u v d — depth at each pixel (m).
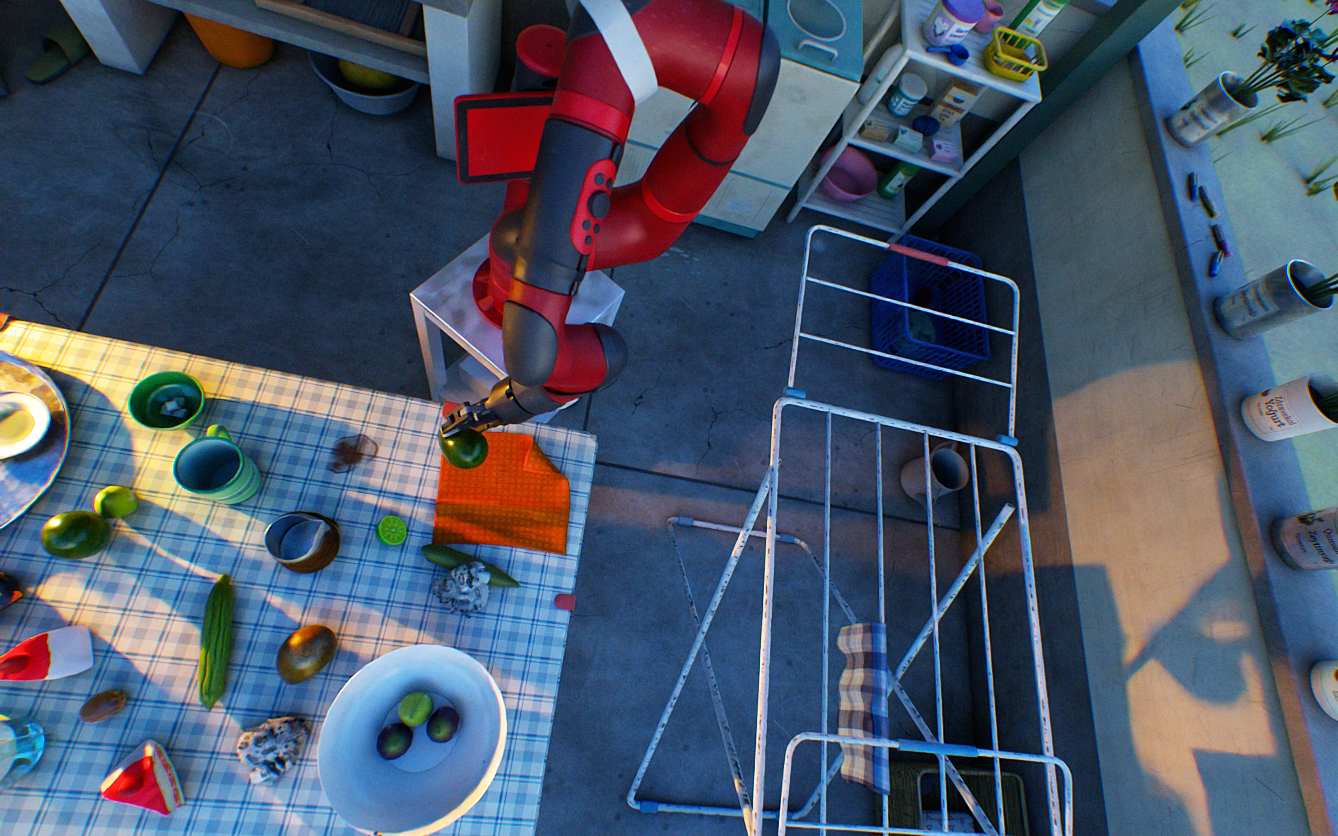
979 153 2.123
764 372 2.270
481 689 0.998
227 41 2.005
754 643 1.925
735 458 2.121
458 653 0.971
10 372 0.993
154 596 0.947
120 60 1.966
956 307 2.486
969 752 0.976
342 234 2.015
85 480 0.974
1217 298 1.589
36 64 1.914
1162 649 1.509
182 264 1.849
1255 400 1.439
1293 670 1.244
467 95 0.797
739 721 1.835
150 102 1.992
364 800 0.908
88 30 1.875
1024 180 2.312
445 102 1.980
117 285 1.781
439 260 2.075
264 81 2.126
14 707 0.863
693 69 0.684
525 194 1.000
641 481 2.004
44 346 1.021
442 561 1.041
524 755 1.007
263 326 1.851
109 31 1.871
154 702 0.905
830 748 1.879
